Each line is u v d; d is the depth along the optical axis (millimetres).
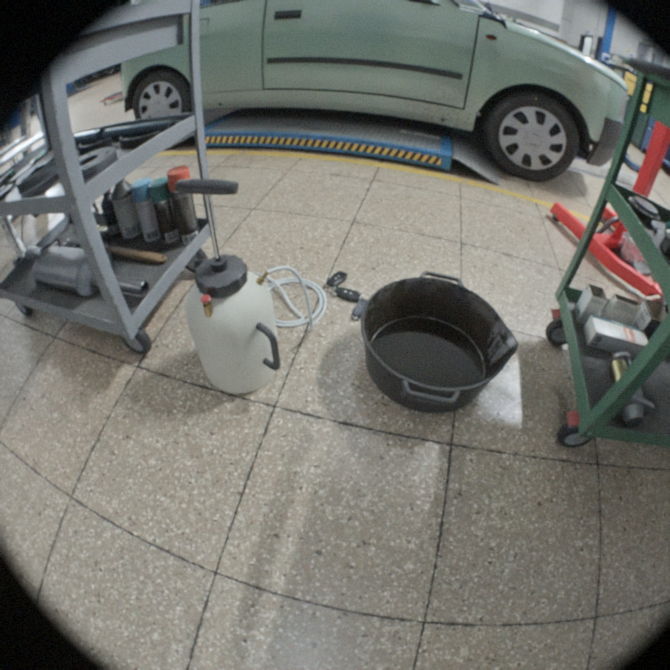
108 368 858
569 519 689
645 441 664
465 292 967
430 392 770
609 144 1550
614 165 645
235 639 495
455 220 1442
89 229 543
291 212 1388
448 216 1457
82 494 625
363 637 526
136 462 706
